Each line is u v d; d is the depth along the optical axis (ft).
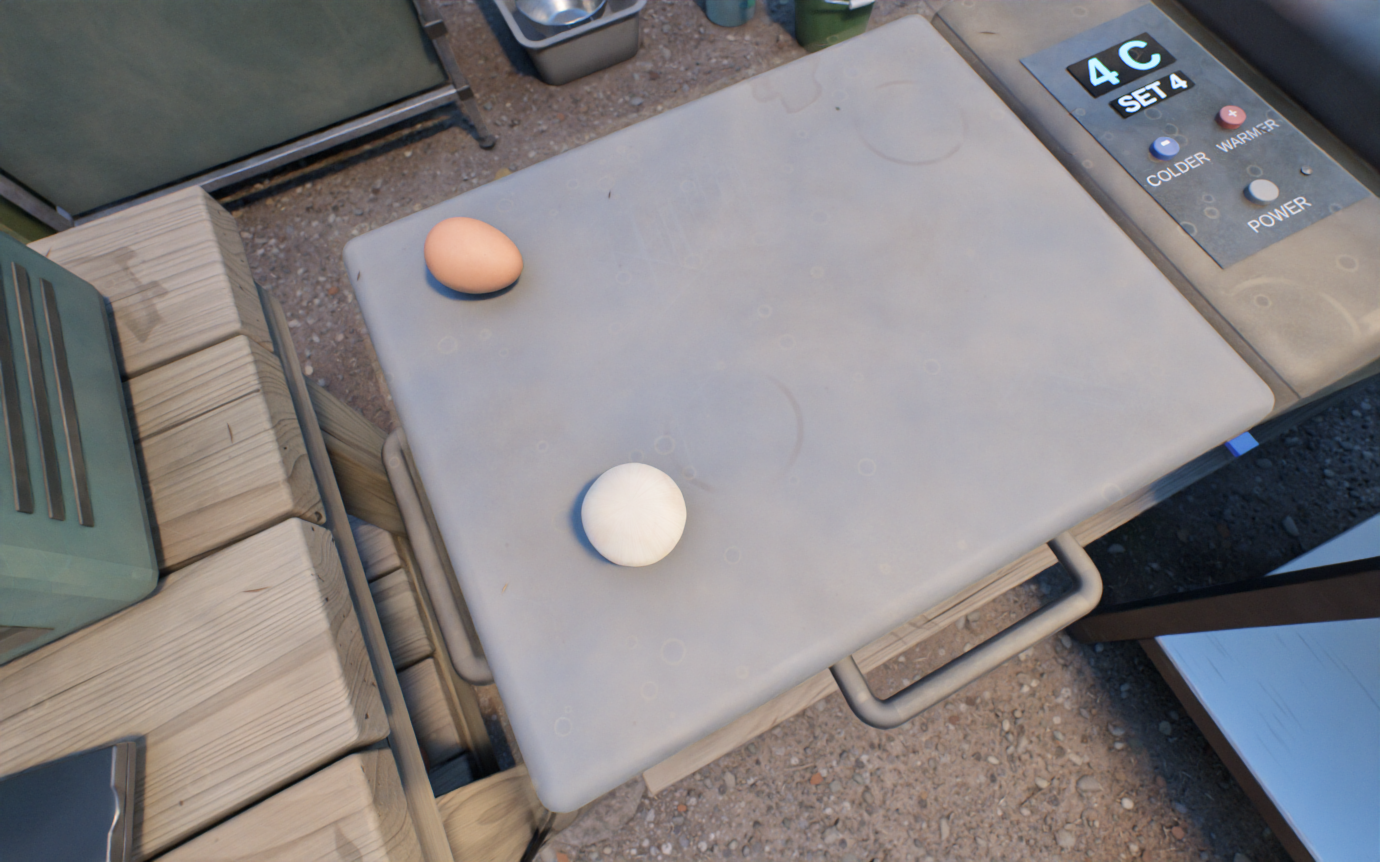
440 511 1.123
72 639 1.133
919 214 1.321
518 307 1.260
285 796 1.037
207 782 1.048
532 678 1.015
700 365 1.206
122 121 3.792
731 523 1.098
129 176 4.052
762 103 1.439
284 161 4.306
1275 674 2.805
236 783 1.046
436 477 1.140
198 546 1.189
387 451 1.493
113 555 1.046
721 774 3.383
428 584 1.386
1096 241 1.289
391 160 4.939
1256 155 1.354
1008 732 3.417
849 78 1.462
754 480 1.124
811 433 1.153
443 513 1.119
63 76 3.502
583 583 1.067
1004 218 1.313
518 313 1.255
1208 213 1.304
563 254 1.303
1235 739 2.718
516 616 1.050
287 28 3.772
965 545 1.076
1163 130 1.384
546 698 1.004
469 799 1.803
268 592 1.154
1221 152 1.359
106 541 1.047
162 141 3.970
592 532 0.966
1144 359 1.193
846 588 1.055
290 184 4.867
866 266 1.277
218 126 4.039
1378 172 1.659
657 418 1.170
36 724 1.086
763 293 1.260
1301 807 2.628
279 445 1.272
